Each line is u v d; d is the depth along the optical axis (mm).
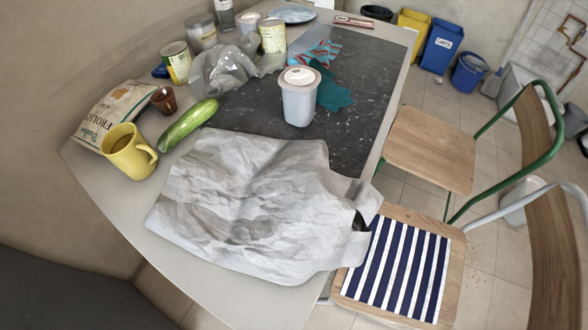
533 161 443
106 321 462
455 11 1578
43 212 452
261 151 428
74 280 513
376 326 792
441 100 1660
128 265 849
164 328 679
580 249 846
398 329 776
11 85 304
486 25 1503
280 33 590
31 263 391
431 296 497
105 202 370
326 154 381
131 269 873
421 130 857
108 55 513
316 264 283
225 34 769
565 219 290
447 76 1880
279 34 590
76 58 432
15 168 357
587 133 1300
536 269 321
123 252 805
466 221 1059
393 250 584
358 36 743
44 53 351
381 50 686
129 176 385
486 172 1244
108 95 476
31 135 382
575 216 985
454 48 1612
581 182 1142
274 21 597
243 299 287
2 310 201
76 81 456
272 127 480
